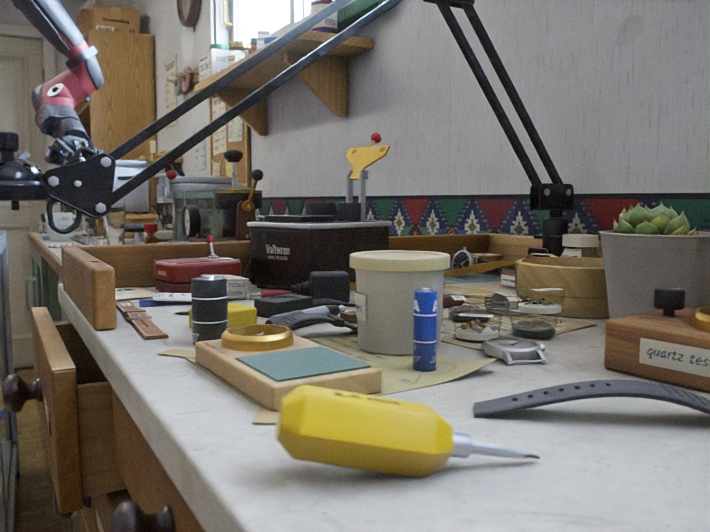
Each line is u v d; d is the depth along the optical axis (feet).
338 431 0.763
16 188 1.754
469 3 2.549
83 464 1.715
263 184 6.458
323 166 5.279
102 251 2.488
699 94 2.450
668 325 1.245
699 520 0.692
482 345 1.510
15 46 12.365
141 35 10.212
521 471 0.826
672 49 2.539
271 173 6.261
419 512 0.717
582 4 2.917
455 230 3.811
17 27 12.311
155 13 10.249
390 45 4.327
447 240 3.273
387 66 4.372
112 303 1.716
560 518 0.701
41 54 12.595
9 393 2.020
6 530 4.699
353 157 2.821
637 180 2.713
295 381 1.072
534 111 3.213
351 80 4.811
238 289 2.249
